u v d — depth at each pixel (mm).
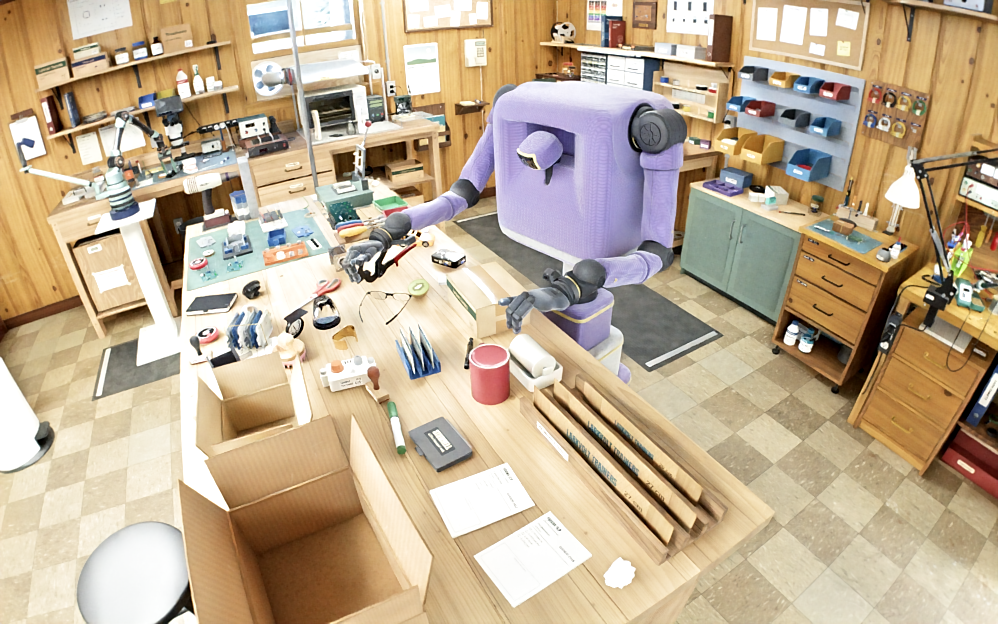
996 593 1179
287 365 1138
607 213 1214
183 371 1148
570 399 954
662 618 924
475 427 975
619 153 1157
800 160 2498
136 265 2555
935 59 1714
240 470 655
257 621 528
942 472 1697
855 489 1720
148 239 2813
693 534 730
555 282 1049
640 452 868
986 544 1355
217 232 1911
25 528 1635
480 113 4243
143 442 2127
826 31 2161
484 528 778
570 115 1151
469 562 726
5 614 1284
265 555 728
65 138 2679
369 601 667
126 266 2828
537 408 990
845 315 2052
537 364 1037
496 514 799
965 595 1217
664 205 1178
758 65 2622
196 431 753
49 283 3115
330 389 1085
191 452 921
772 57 2530
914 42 1776
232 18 2994
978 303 1433
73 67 2487
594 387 998
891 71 1938
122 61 2657
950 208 1631
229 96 3239
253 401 954
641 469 800
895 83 1942
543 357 1038
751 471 1879
